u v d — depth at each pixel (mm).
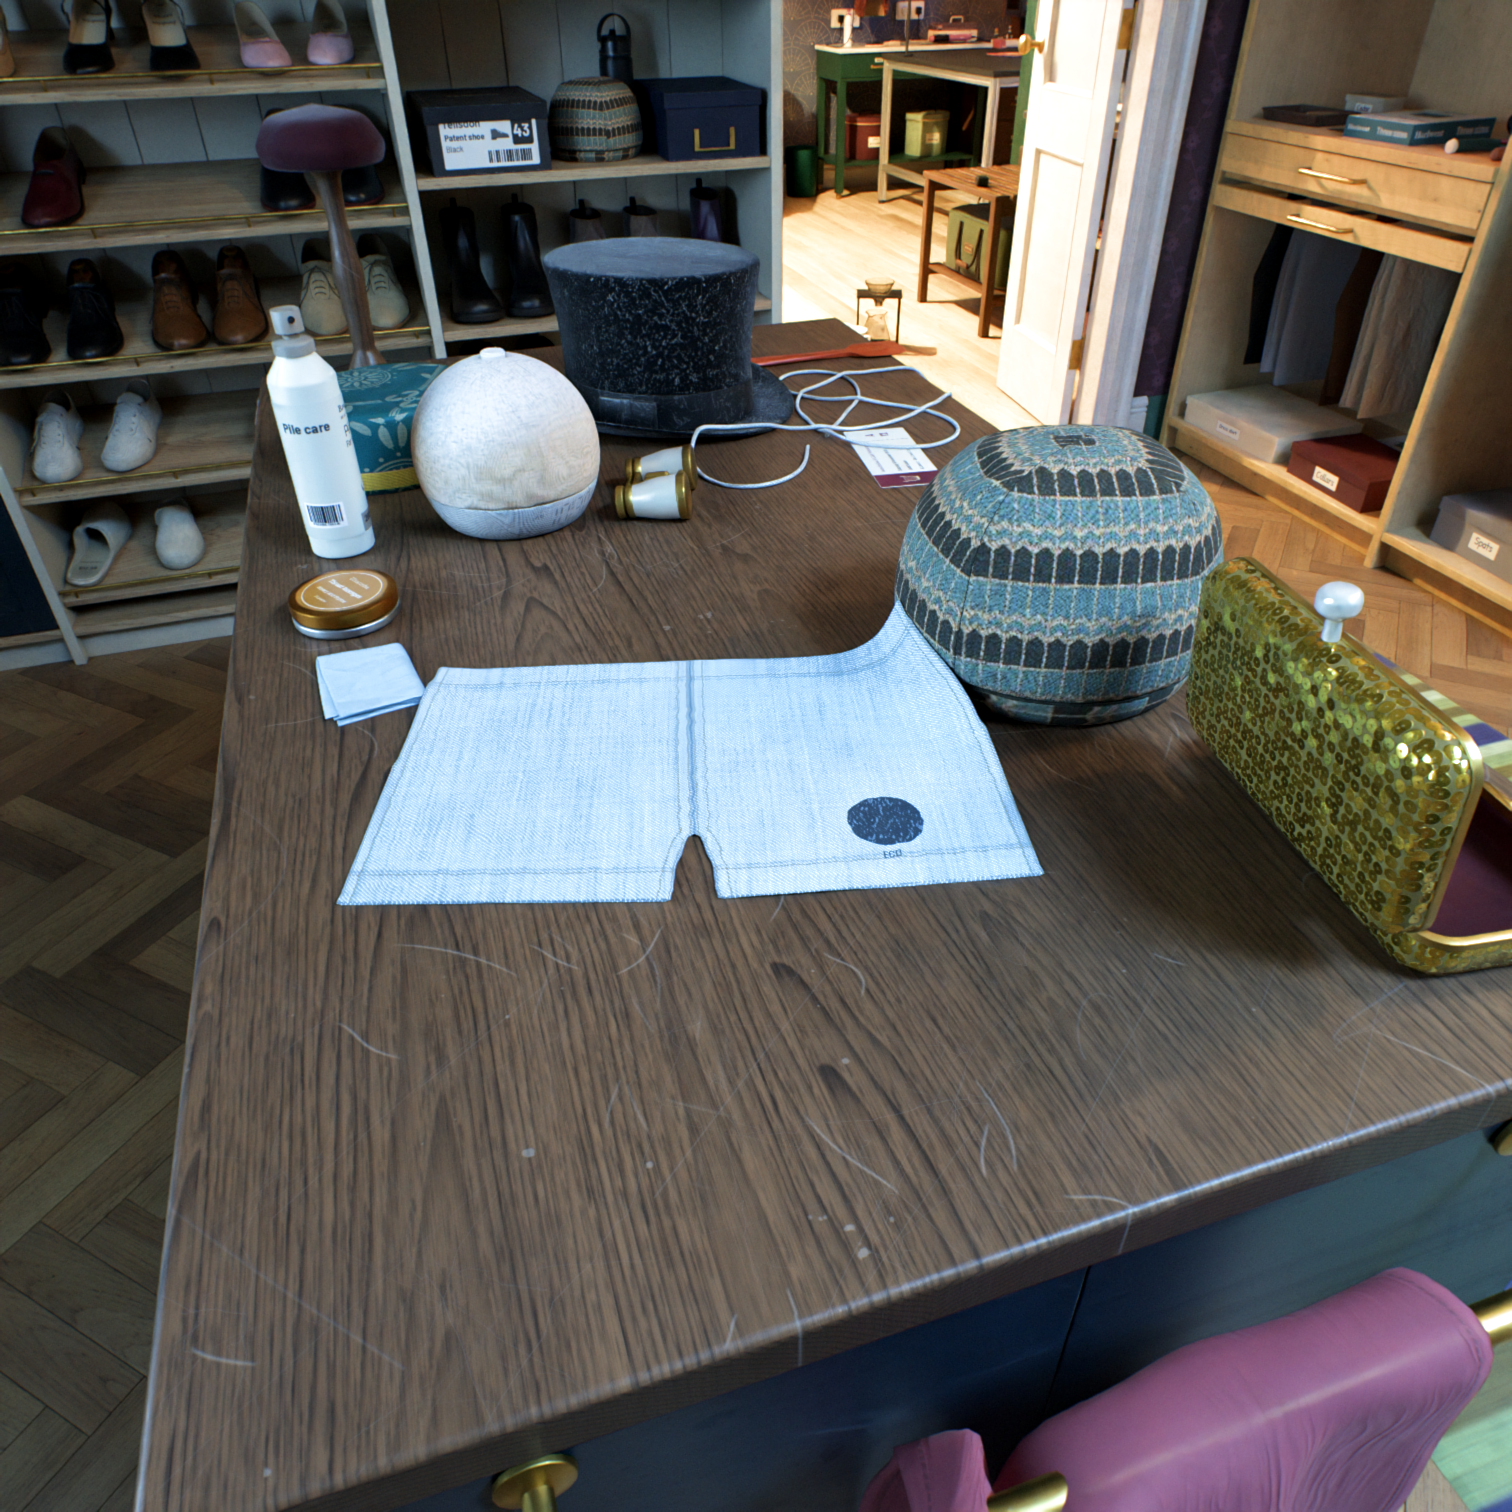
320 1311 386
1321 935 526
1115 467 623
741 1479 475
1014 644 630
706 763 639
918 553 669
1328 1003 492
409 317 2380
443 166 2173
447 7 2302
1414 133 2502
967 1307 410
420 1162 433
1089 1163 429
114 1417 1204
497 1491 401
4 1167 1454
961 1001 496
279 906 551
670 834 588
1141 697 653
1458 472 2698
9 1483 1153
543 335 2728
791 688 703
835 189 6945
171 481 2344
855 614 785
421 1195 422
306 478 825
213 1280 396
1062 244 3360
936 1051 474
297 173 2195
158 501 2654
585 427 872
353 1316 385
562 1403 361
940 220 6391
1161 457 640
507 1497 403
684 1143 439
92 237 2072
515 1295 390
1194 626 639
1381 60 2977
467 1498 407
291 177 2180
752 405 1126
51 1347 1265
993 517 621
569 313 1047
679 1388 375
